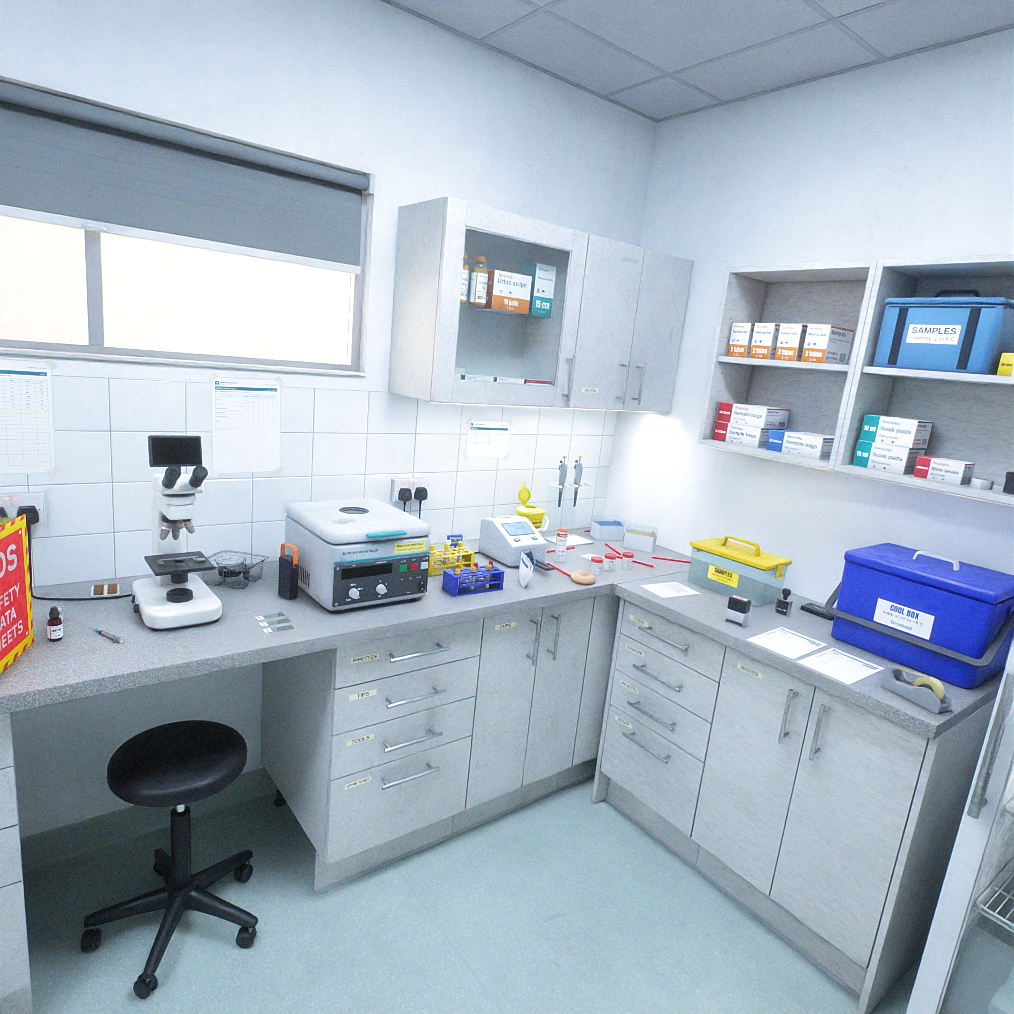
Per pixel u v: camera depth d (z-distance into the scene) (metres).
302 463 2.268
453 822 2.348
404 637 1.949
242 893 2.035
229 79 1.875
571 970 1.886
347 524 1.908
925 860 1.817
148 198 1.848
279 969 1.803
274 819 2.357
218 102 1.872
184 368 1.979
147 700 2.142
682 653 2.224
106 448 1.907
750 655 1.977
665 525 2.951
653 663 2.326
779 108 2.426
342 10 2.009
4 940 1.484
